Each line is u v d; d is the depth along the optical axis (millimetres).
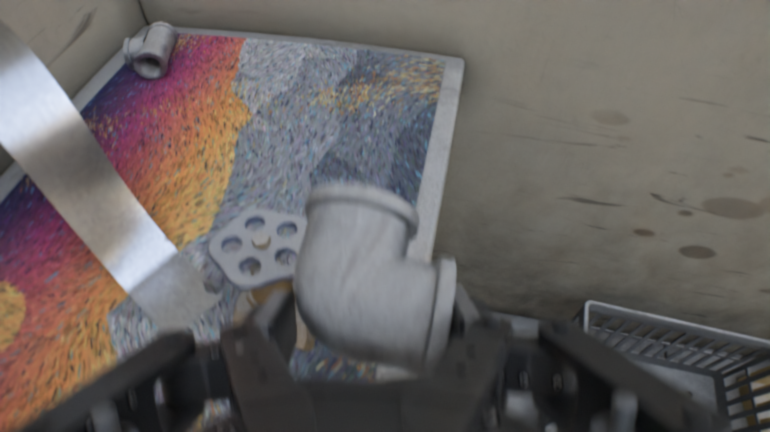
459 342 102
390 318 144
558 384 114
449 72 482
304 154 404
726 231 613
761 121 461
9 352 285
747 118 463
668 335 788
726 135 488
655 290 776
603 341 107
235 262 228
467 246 801
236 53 504
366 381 99
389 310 145
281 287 258
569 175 609
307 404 73
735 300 743
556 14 435
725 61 420
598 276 782
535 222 706
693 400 77
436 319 140
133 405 92
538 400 119
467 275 879
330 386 95
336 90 460
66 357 285
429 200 374
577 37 449
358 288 147
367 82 468
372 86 464
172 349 111
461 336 105
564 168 602
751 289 706
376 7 480
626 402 79
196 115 438
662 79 457
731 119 470
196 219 360
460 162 642
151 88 467
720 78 436
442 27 481
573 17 432
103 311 308
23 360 282
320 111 440
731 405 795
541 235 728
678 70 443
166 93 461
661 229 646
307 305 153
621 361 96
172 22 551
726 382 864
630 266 737
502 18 455
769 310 742
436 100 451
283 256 340
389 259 158
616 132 531
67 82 456
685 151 523
